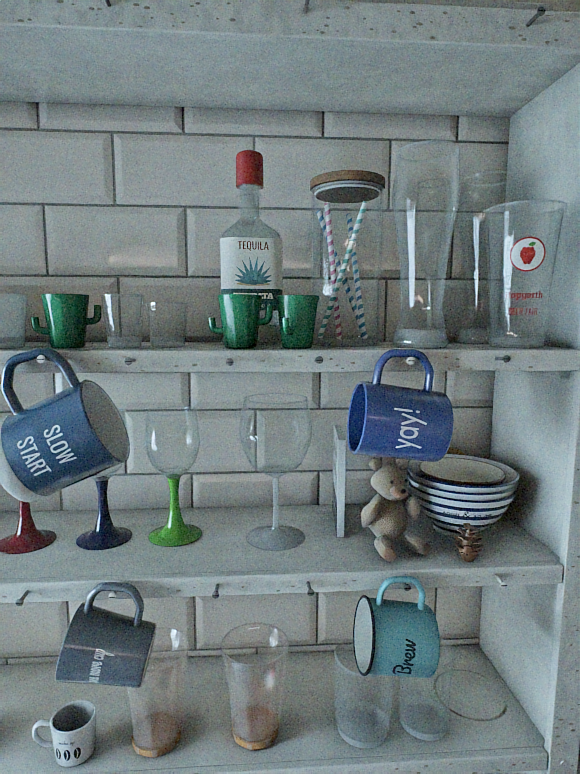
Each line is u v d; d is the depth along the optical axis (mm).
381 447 510
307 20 493
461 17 503
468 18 503
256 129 709
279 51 549
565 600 599
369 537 668
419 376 772
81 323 565
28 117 685
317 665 785
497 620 773
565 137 599
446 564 595
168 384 747
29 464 474
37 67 585
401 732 658
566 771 631
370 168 726
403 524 632
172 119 698
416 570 581
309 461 778
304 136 718
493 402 781
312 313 569
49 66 583
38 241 708
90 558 607
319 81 618
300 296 556
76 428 472
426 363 529
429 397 520
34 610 779
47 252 714
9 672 768
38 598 553
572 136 586
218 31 489
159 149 702
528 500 684
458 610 830
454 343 708
